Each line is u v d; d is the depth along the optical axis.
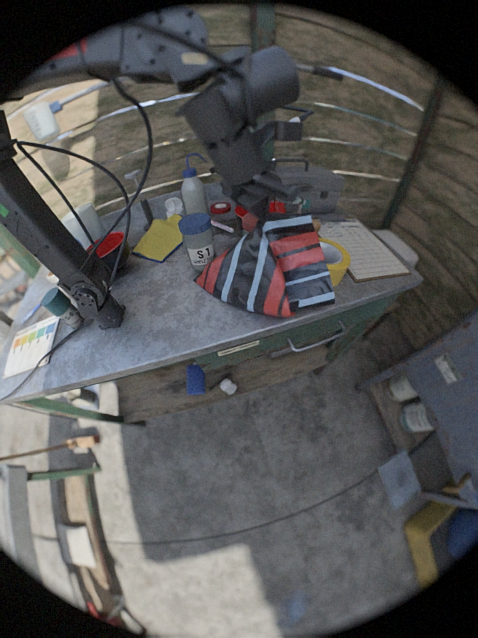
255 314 0.336
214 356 0.378
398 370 0.687
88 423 1.013
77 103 0.242
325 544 0.577
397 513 0.586
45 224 0.155
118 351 0.311
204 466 0.887
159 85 0.293
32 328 0.357
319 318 0.350
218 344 0.312
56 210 0.482
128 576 0.464
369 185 0.769
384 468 0.622
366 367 1.126
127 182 0.528
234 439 0.966
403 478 0.570
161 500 0.772
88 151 0.381
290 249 0.301
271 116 0.420
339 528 0.619
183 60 0.062
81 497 0.611
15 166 0.095
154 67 0.064
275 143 0.548
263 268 0.281
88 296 0.245
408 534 0.469
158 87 0.298
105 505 0.720
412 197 0.763
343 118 0.463
